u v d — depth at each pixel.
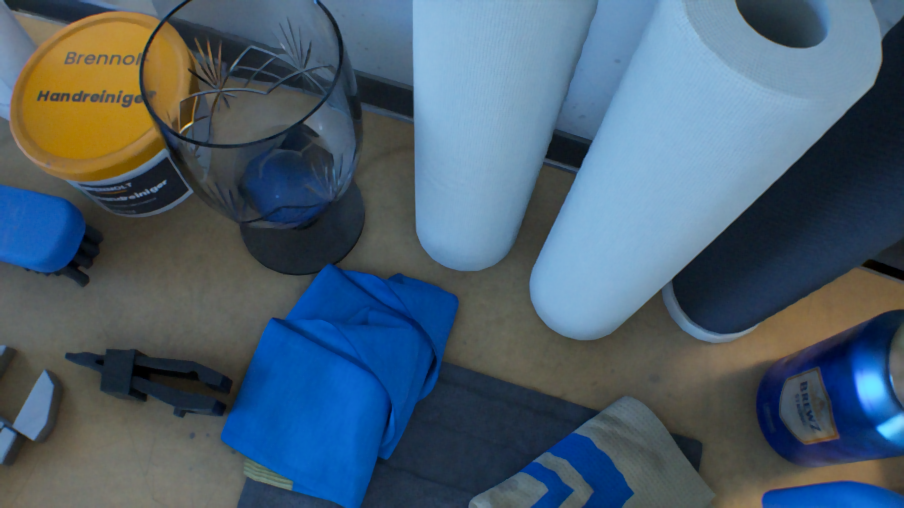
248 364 0.372
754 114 0.161
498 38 0.197
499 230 0.344
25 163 0.411
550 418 0.365
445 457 0.356
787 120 0.160
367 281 0.382
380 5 0.374
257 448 0.345
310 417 0.346
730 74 0.156
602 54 0.352
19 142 0.329
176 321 0.379
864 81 0.156
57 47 0.352
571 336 0.378
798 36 0.180
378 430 0.339
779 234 0.271
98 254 0.378
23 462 0.345
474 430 0.362
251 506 0.342
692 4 0.162
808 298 0.399
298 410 0.348
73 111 0.338
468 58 0.210
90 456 0.349
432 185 0.311
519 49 0.201
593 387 0.375
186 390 0.365
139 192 0.367
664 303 0.394
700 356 0.383
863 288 0.403
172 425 0.358
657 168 0.203
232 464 0.352
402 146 0.424
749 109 0.160
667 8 0.167
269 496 0.345
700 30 0.159
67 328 0.374
